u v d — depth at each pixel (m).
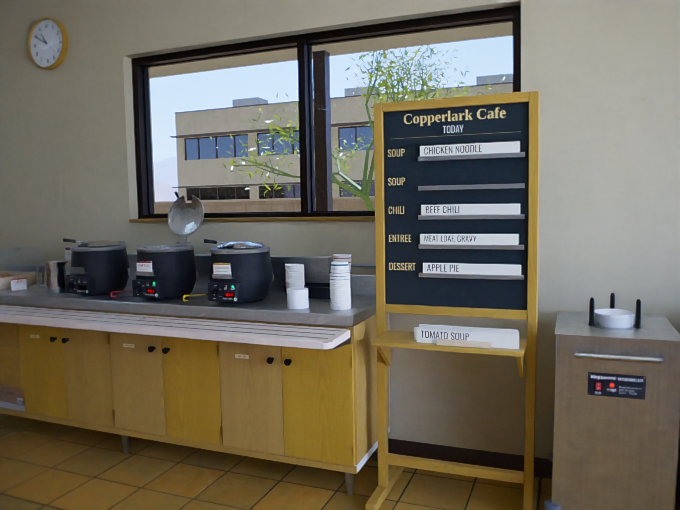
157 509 2.684
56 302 3.253
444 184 2.556
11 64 4.004
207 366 2.937
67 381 3.308
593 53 2.667
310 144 3.370
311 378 2.726
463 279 2.565
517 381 2.936
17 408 3.532
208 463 3.168
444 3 2.893
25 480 2.982
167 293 3.119
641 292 2.688
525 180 2.430
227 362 2.891
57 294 3.384
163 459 3.229
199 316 2.901
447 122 2.526
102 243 3.325
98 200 3.823
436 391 3.097
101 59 3.709
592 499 2.296
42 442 3.472
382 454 2.766
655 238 2.645
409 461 2.721
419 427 3.151
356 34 3.152
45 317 3.003
